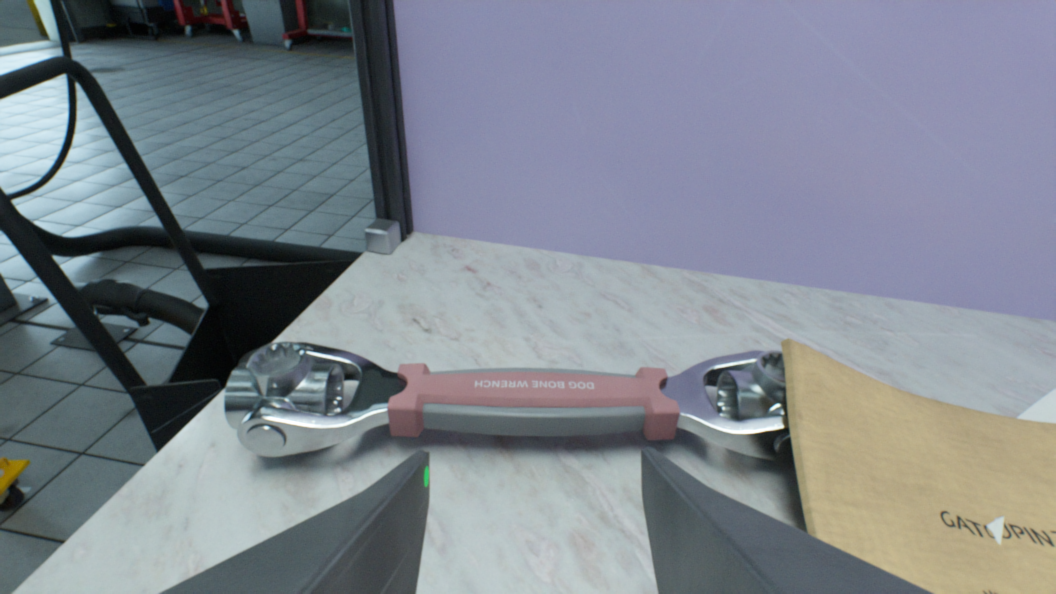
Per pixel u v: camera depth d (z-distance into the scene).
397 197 0.379
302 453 0.235
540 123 0.351
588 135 0.348
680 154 0.342
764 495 0.227
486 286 0.353
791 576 0.069
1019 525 0.210
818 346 0.314
